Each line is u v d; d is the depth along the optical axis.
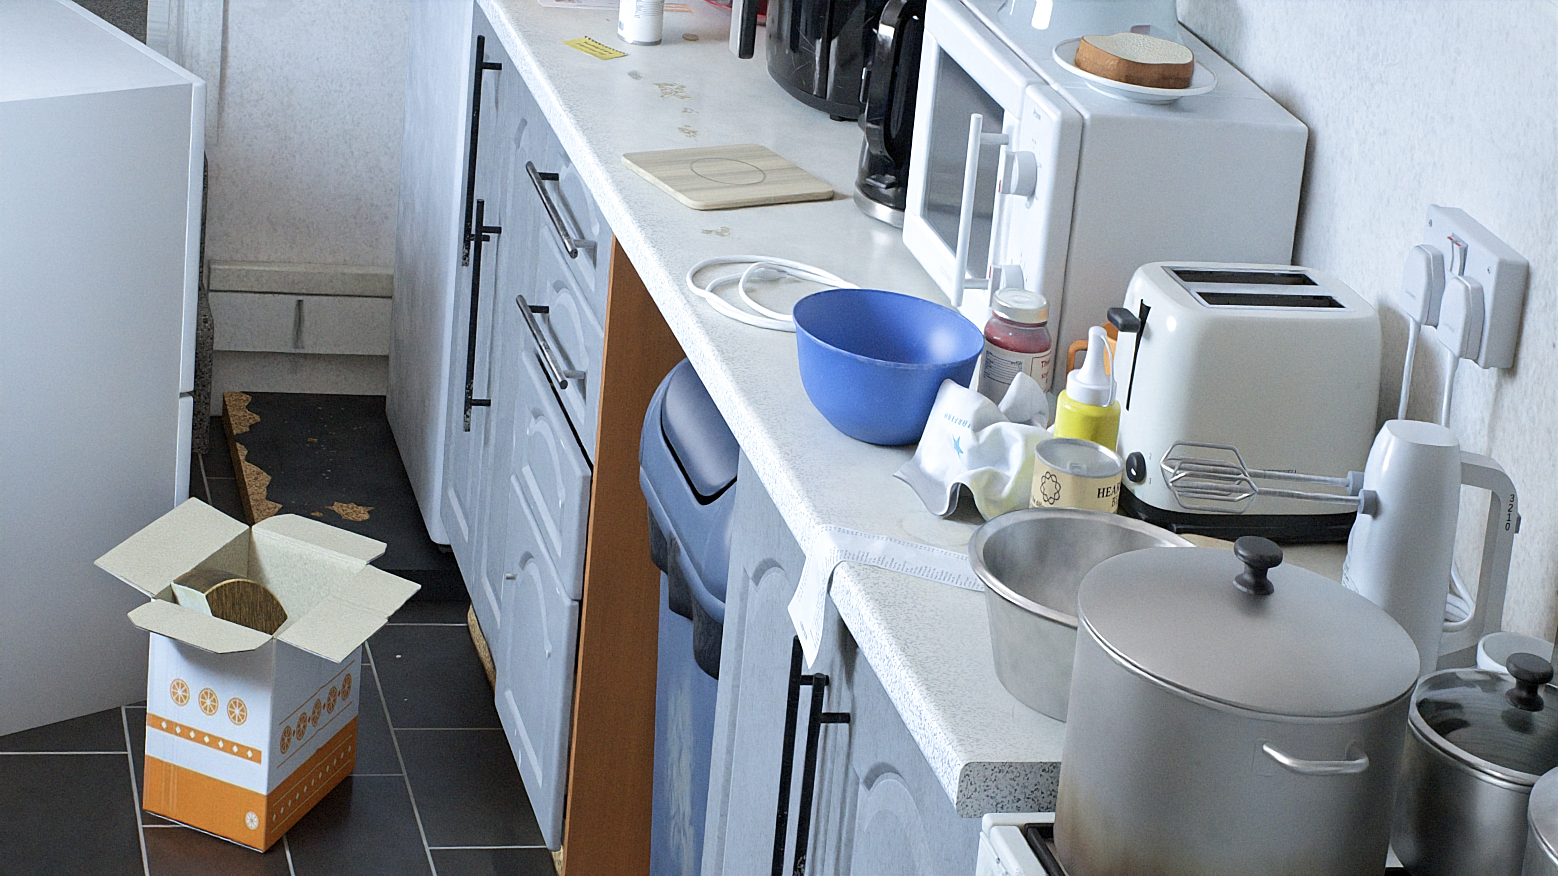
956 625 2.788
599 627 4.031
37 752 4.530
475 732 4.772
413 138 5.388
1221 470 2.773
